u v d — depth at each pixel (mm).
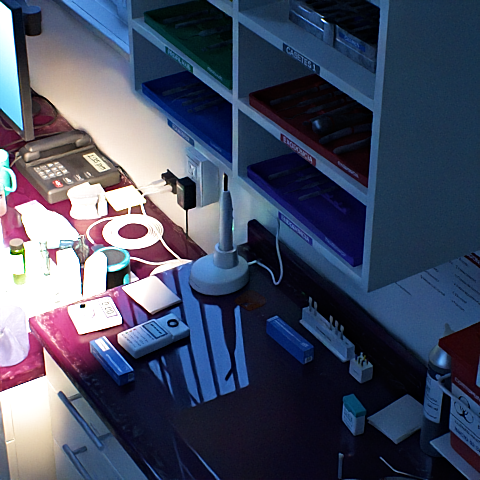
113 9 3068
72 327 2360
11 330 2587
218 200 2735
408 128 1660
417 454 2084
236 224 2696
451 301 2100
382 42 1571
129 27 2191
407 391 2214
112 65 3010
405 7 1554
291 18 1823
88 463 2406
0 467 2655
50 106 3400
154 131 2915
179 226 2927
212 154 2061
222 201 2389
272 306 2416
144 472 2070
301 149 1813
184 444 2101
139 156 3031
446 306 2117
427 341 2198
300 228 1883
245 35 1882
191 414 2162
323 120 1824
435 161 1719
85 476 2323
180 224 2942
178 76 2263
